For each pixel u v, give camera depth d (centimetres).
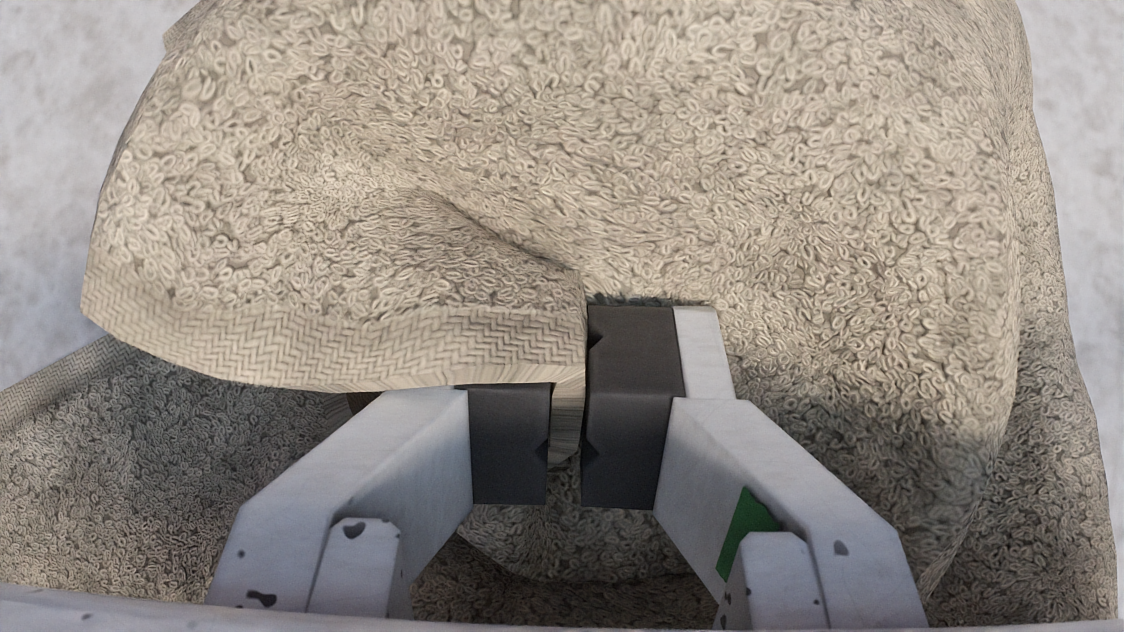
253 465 13.5
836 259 8.4
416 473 7.5
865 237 8.1
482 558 11.3
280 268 7.8
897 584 6.0
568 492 10.8
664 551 10.5
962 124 7.5
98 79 15.1
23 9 15.4
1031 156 12.7
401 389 7.8
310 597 5.8
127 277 7.3
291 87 7.4
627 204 8.4
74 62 15.2
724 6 7.0
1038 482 12.1
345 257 8.0
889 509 8.8
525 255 8.7
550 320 8.0
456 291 7.8
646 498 8.9
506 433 8.3
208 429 13.8
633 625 10.1
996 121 7.8
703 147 7.8
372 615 5.7
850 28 7.2
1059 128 14.7
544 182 8.4
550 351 7.8
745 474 7.1
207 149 7.4
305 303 7.7
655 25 7.0
